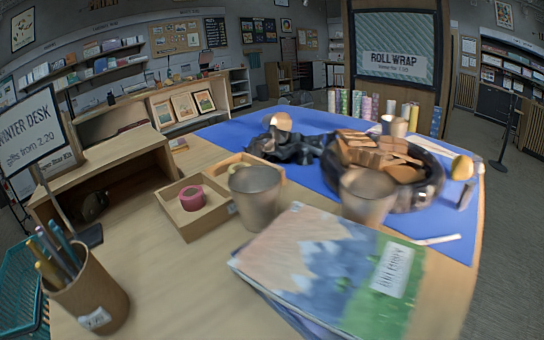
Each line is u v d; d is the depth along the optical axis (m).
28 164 0.217
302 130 0.750
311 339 0.173
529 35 1.336
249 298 0.246
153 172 0.586
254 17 4.265
